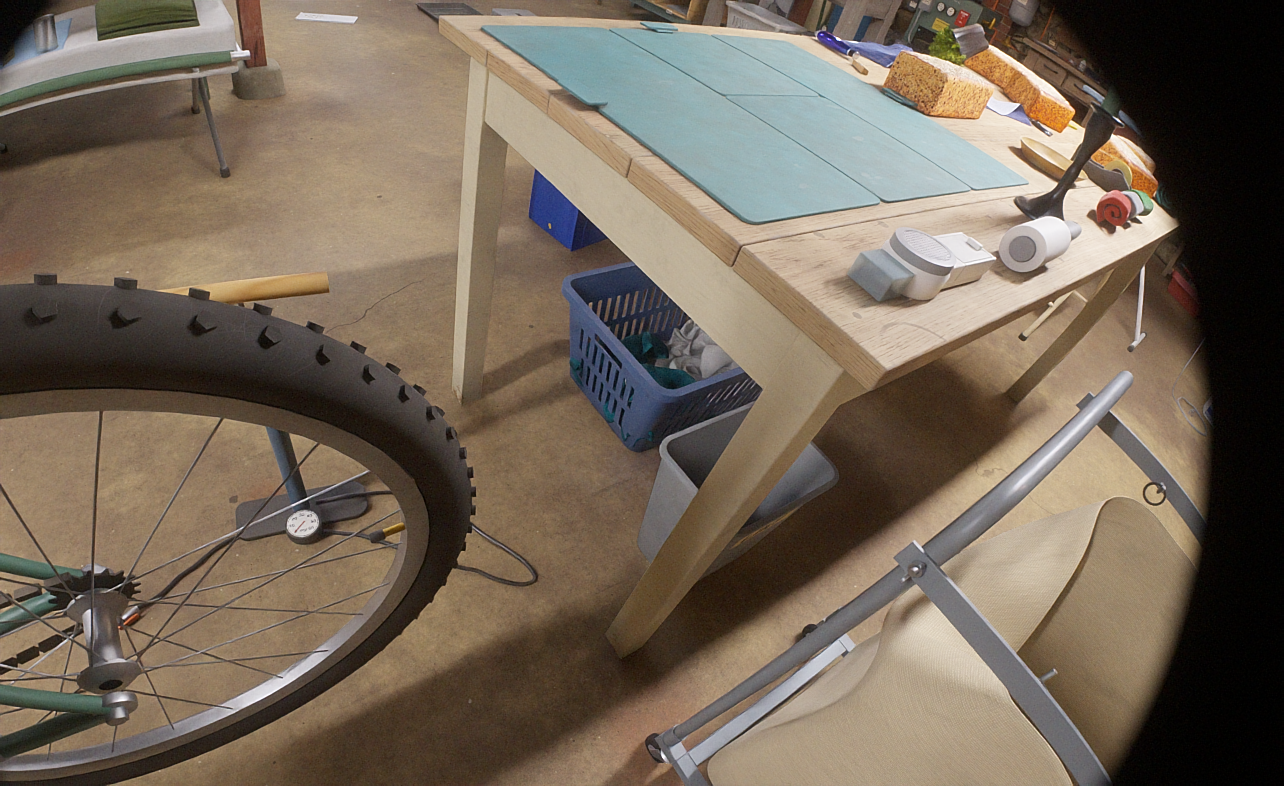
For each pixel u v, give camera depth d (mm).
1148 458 570
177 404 296
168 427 1235
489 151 948
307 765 875
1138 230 871
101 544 1038
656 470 1386
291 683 651
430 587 617
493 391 1466
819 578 1262
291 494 1087
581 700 1016
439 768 908
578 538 1230
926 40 4020
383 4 3611
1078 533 582
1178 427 2002
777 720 838
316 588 1067
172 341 261
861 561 1310
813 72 967
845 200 600
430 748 925
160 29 1549
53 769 512
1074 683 707
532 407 1453
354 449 400
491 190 1008
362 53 2909
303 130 2229
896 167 711
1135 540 598
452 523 534
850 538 1348
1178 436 1957
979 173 784
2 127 2012
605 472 1357
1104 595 649
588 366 1472
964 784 449
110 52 1473
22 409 246
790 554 1291
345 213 1878
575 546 1216
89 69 1478
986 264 527
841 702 575
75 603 418
